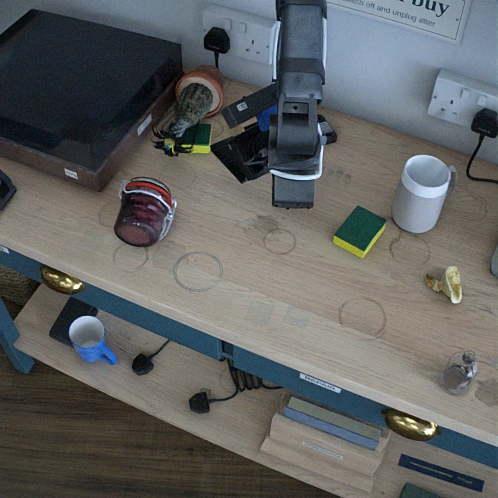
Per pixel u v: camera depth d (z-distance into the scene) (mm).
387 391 913
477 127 1098
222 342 1153
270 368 1065
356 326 979
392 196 1144
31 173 1162
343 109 1276
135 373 1624
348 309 997
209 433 1530
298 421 1433
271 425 1445
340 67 1202
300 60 824
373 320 986
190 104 1170
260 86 1323
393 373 931
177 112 1175
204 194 1136
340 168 1183
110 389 1594
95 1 1329
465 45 1050
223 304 999
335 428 1384
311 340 963
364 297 1011
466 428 886
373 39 1125
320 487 1462
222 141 1032
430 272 1043
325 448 1423
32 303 1742
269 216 1109
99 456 1644
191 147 1128
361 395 940
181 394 1592
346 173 1176
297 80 826
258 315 988
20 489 1574
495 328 979
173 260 1048
